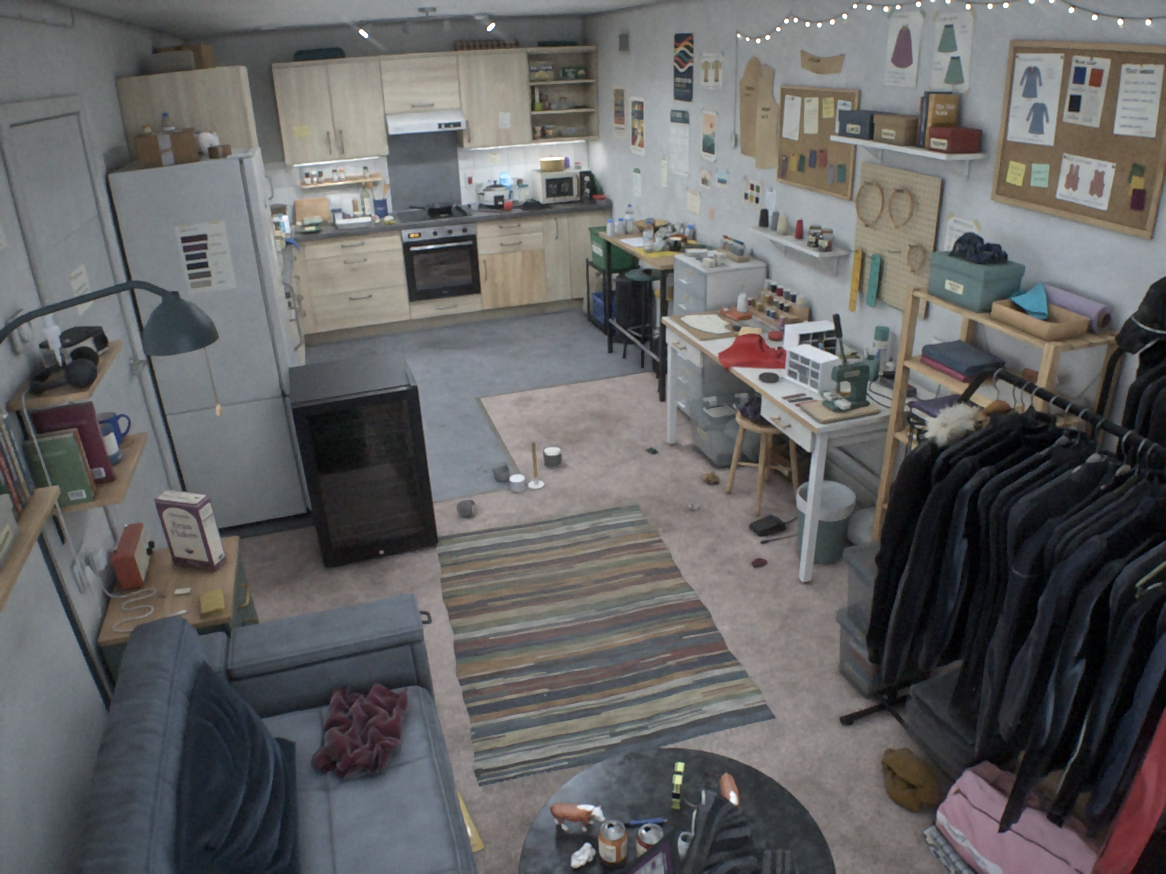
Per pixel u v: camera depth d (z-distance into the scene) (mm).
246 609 2640
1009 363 2879
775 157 4144
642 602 3297
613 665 2961
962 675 2062
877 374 3414
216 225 3283
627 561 3565
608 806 1930
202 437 3633
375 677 2283
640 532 3774
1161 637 1414
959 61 2814
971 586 1994
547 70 6444
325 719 2169
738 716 2706
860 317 3713
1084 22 2278
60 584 1858
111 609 2323
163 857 1362
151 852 1341
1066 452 1770
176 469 3658
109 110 3251
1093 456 1732
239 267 3385
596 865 1780
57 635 1952
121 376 2979
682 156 5213
